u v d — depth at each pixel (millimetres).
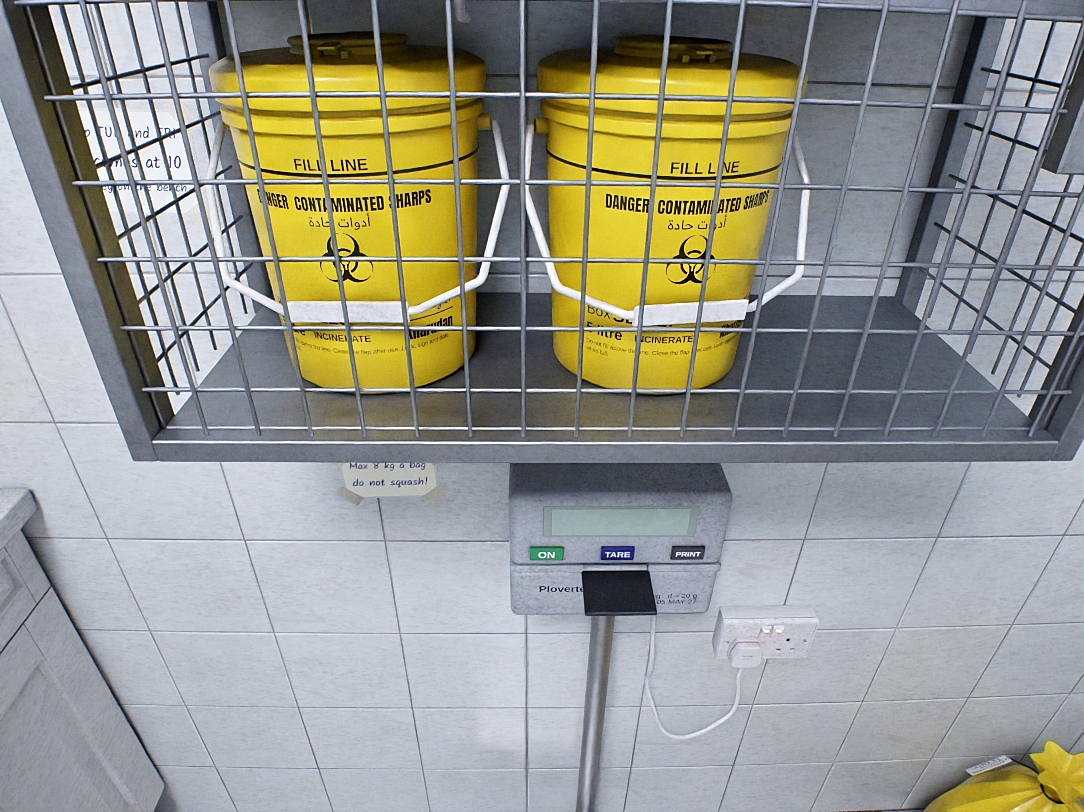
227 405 542
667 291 505
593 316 538
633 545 801
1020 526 956
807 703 1177
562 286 499
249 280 713
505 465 877
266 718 1171
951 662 1123
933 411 549
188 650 1069
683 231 478
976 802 1138
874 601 1034
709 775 1296
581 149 474
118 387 470
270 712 1162
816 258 733
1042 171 684
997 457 518
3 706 869
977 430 523
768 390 494
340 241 478
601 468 803
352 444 500
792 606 1030
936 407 555
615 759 1257
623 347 539
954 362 622
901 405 557
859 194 695
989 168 682
